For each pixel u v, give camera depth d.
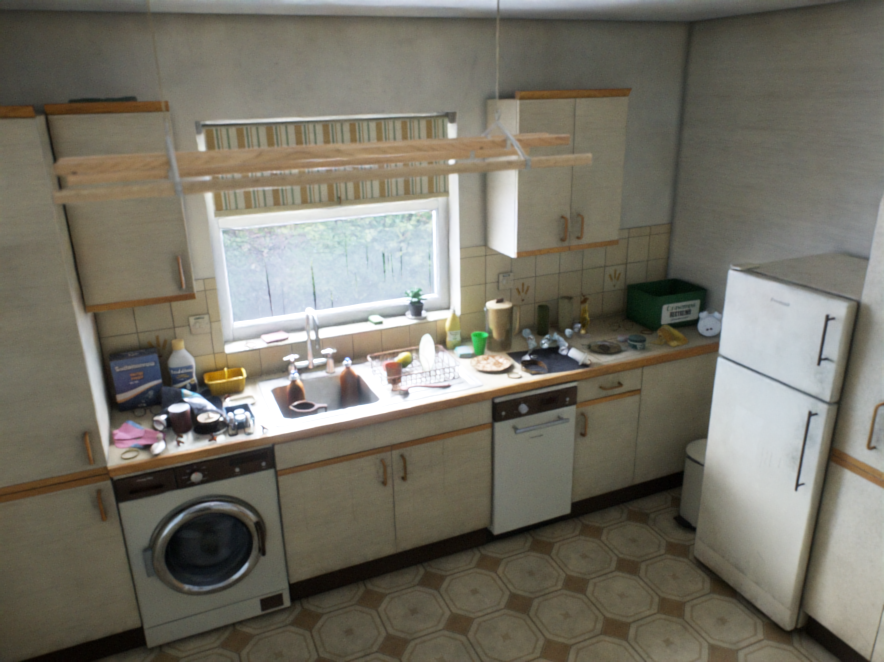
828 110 2.949
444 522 3.211
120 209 2.500
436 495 3.144
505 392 3.071
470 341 3.621
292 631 2.909
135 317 2.934
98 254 2.516
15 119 2.077
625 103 3.212
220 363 3.142
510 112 3.073
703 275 3.775
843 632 2.594
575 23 3.337
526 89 3.340
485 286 3.581
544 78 3.360
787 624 2.782
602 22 3.393
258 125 2.946
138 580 2.708
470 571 3.245
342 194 3.176
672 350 3.435
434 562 3.312
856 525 2.474
